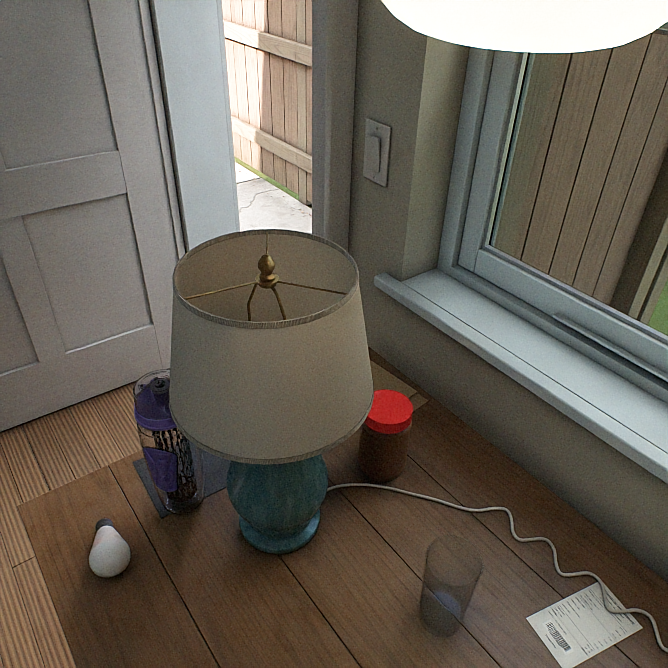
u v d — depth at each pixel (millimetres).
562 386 950
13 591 1622
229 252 756
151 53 1781
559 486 1039
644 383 945
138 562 885
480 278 1181
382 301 1282
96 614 819
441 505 984
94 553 839
